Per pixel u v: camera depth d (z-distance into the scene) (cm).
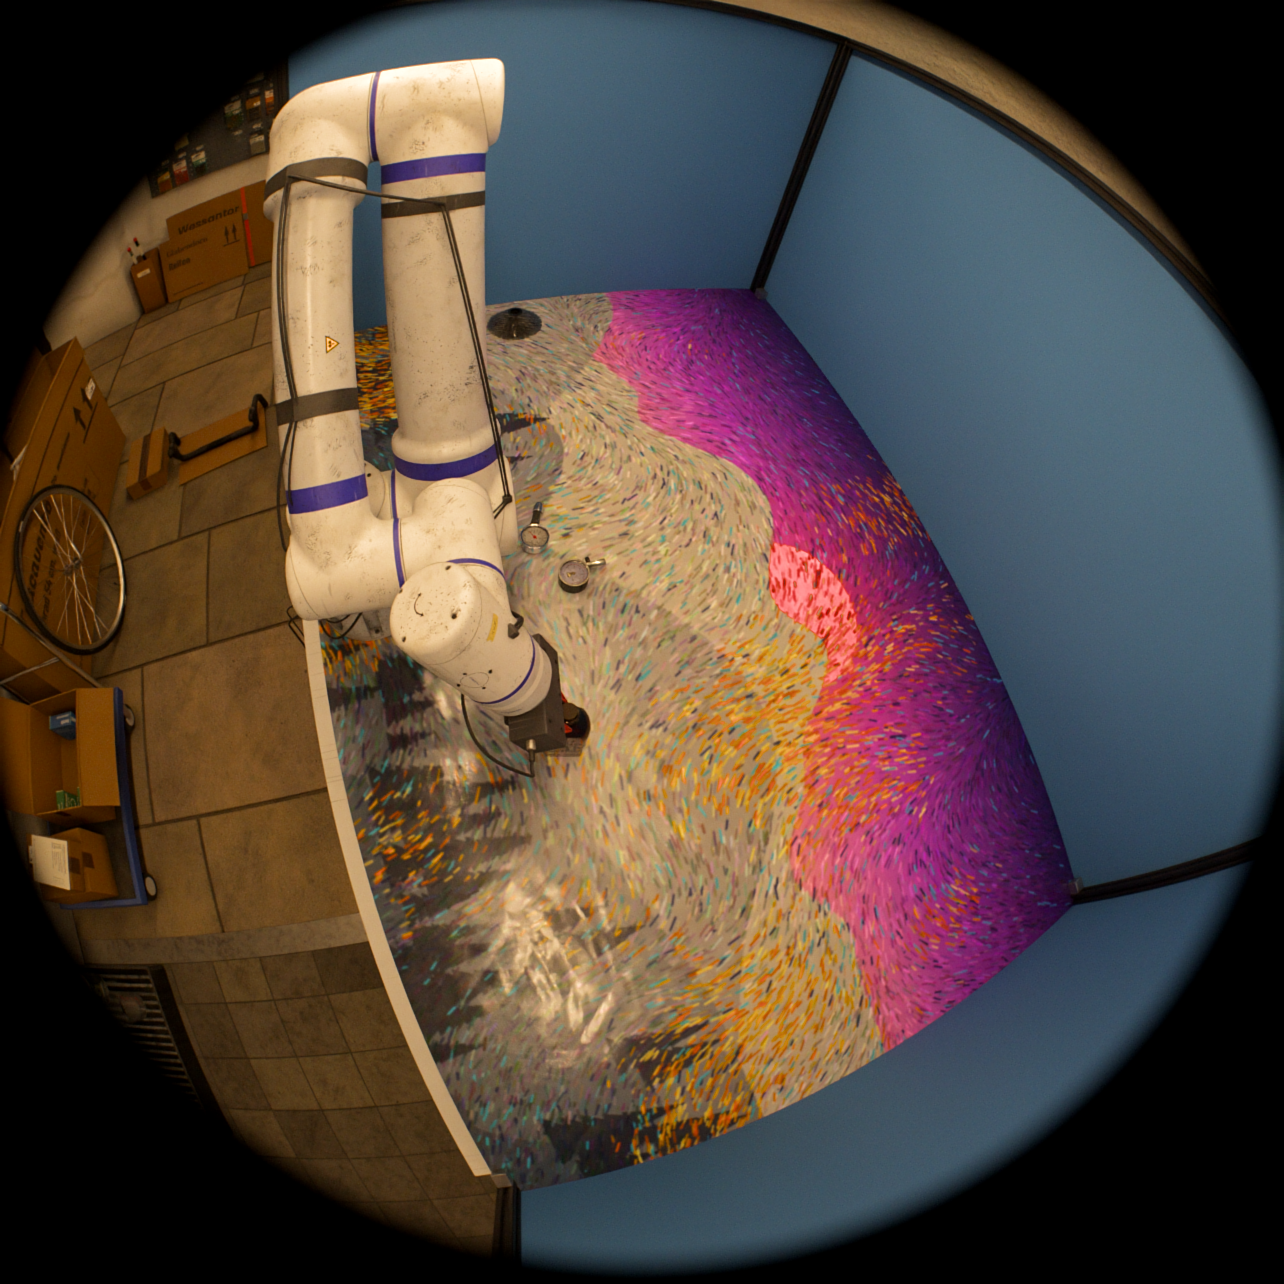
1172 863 70.4
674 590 112.1
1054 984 67.2
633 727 99.4
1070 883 95.9
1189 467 61.1
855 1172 44.2
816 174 120.6
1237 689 57.3
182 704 160.8
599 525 115.8
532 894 84.7
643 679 103.5
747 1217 41.4
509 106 89.7
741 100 101.0
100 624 163.6
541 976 78.9
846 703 107.7
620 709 100.5
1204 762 64.7
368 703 93.2
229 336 238.8
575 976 79.8
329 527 58.0
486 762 92.7
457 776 90.9
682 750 99.0
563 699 82.8
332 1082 117.4
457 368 68.6
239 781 155.3
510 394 127.9
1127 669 82.5
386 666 96.6
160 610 172.6
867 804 99.5
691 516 120.3
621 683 102.5
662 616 109.4
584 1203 53.2
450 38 68.0
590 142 105.2
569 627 105.5
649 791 95.1
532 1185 59.9
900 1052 75.3
